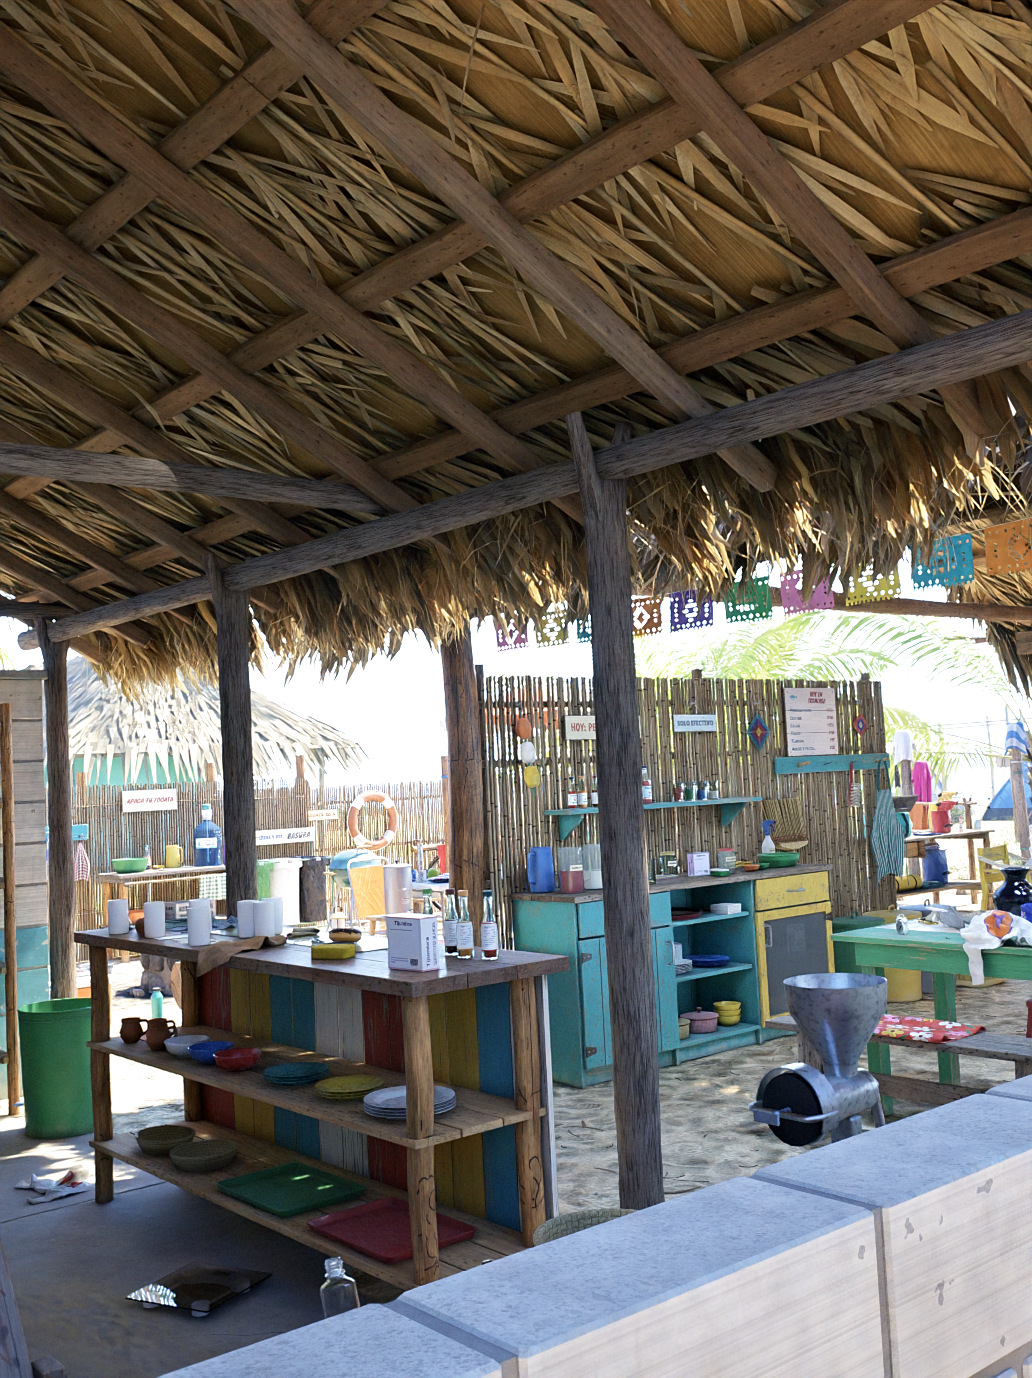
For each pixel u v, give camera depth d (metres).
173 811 12.865
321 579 5.584
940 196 2.858
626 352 3.429
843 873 8.421
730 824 7.776
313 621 5.690
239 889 5.403
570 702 7.047
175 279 4.077
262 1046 4.661
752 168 2.729
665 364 3.521
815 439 3.666
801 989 1.928
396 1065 4.159
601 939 6.389
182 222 3.787
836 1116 1.856
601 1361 0.905
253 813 5.471
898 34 2.529
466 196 3.117
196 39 3.156
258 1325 3.679
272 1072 4.089
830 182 2.897
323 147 3.304
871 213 2.964
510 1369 0.863
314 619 5.685
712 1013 7.012
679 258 3.232
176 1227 4.546
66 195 3.862
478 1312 0.934
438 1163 3.988
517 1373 0.866
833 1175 1.205
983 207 2.845
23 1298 3.964
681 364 3.524
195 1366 0.868
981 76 2.557
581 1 2.673
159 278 4.108
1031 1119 1.358
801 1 2.531
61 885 6.910
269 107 3.232
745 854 7.832
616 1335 0.916
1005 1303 1.220
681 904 7.420
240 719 5.465
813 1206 1.123
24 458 3.858
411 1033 3.368
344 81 2.921
